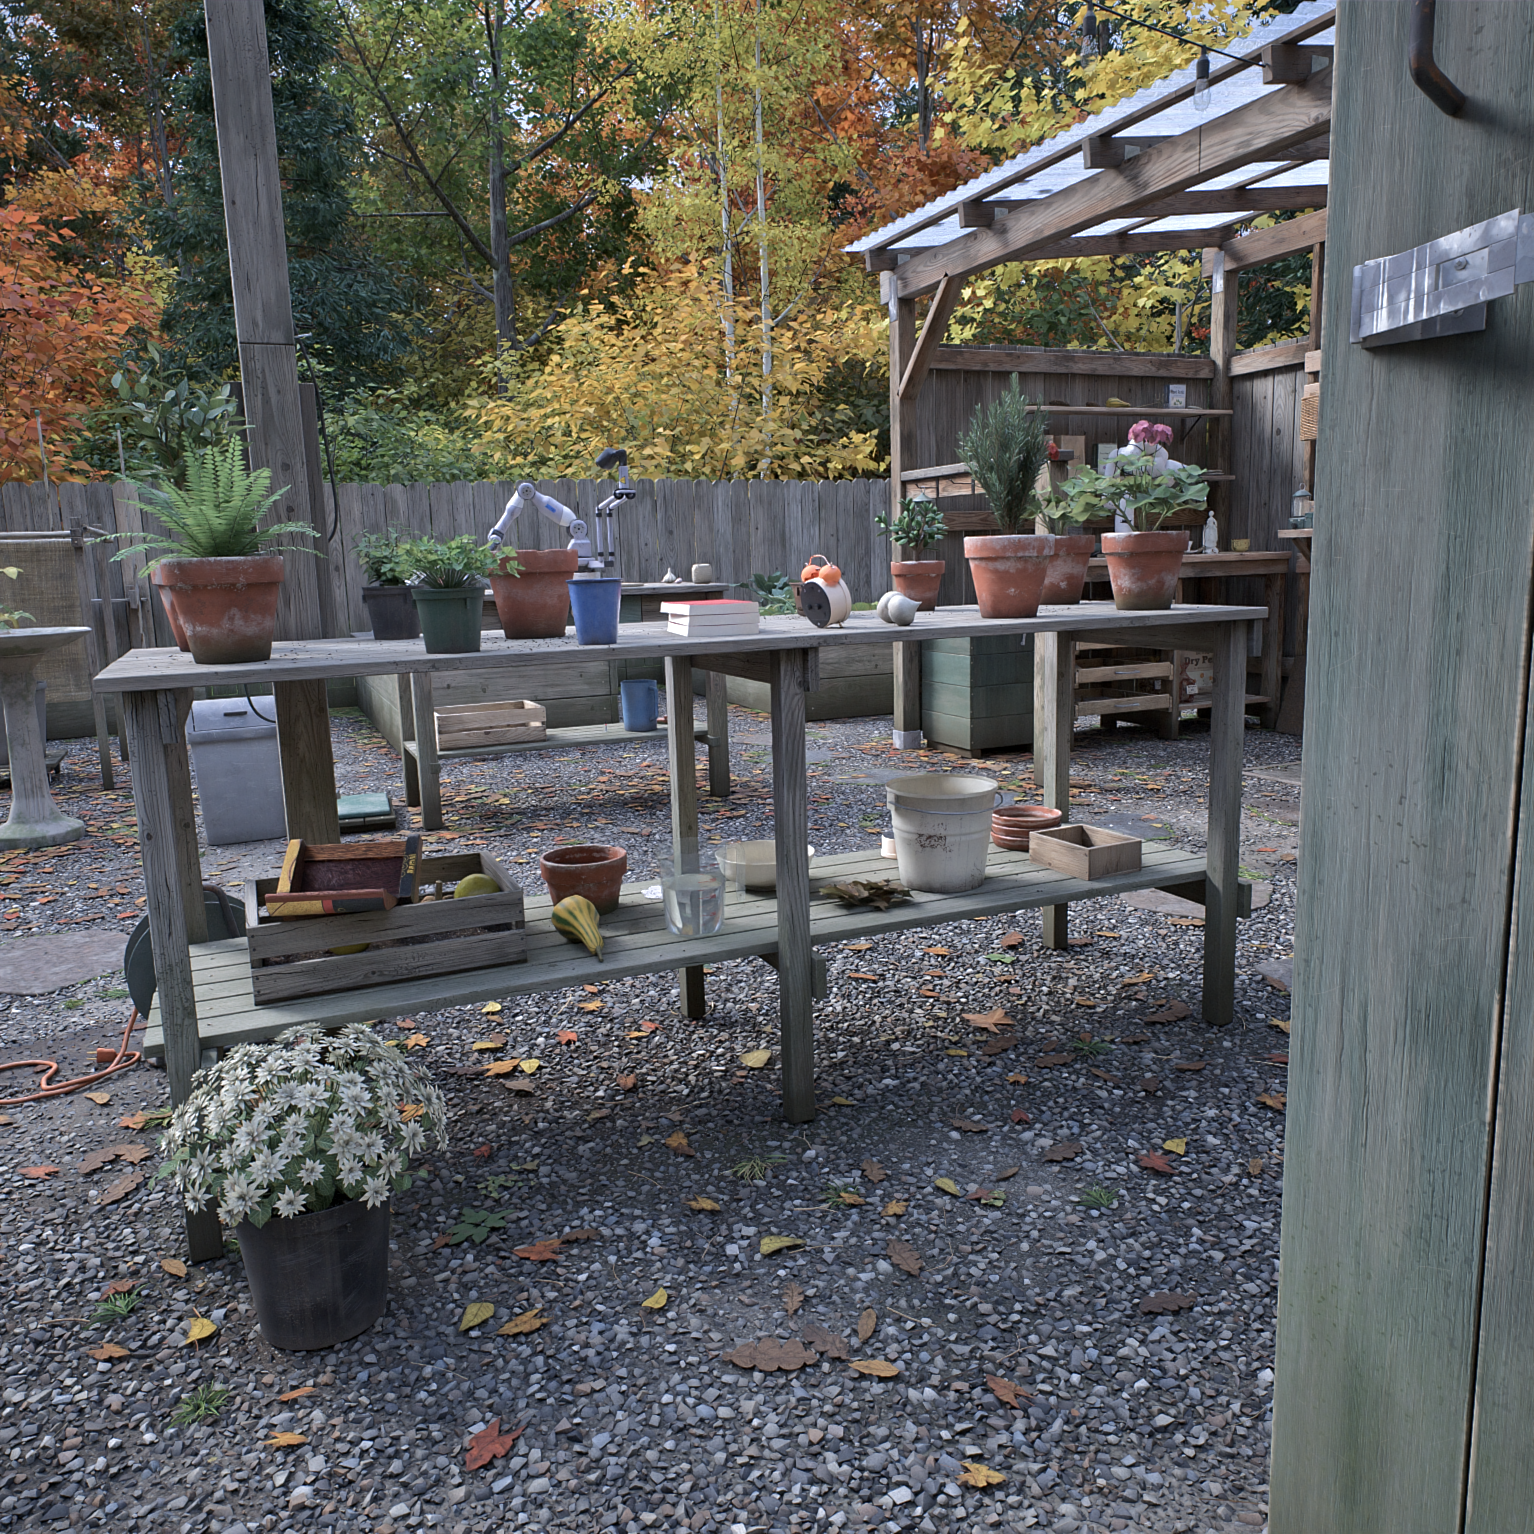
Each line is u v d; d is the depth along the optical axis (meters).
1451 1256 0.761
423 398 36.194
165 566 1.598
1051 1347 1.409
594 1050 2.314
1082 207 4.156
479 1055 2.312
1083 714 5.454
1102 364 5.855
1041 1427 1.291
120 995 2.688
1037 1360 1.393
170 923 1.565
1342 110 0.725
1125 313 26.813
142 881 3.696
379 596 2.029
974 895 2.198
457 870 2.126
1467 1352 0.760
